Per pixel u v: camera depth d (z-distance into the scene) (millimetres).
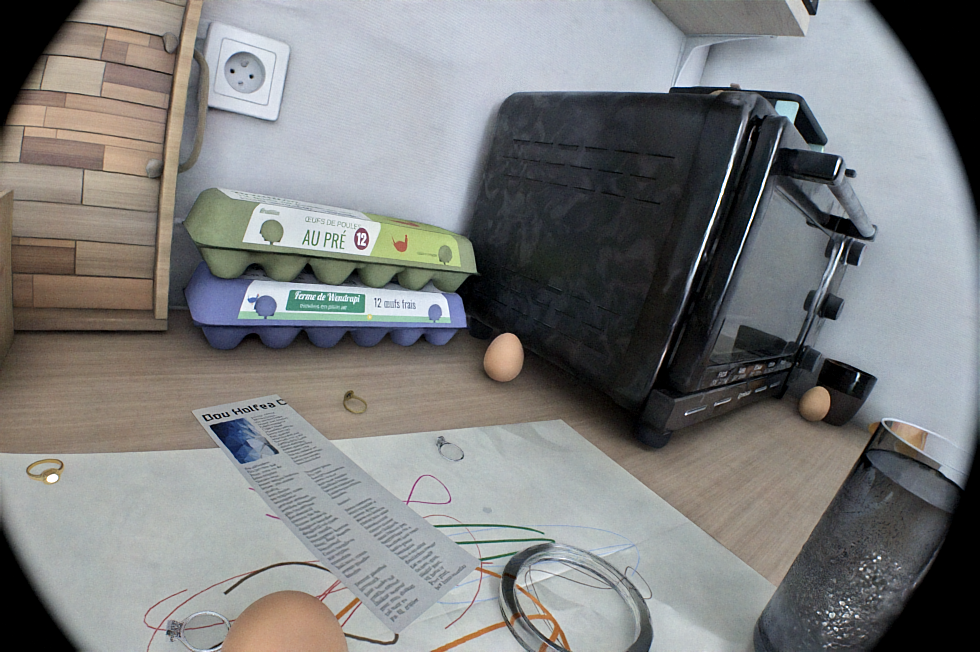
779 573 275
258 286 386
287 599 127
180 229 431
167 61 352
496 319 552
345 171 515
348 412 348
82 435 238
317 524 230
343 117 489
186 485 229
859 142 661
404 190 570
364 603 191
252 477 250
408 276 481
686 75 838
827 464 482
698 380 396
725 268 360
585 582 237
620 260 421
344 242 411
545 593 223
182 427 275
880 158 638
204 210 349
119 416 265
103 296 374
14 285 324
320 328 433
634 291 410
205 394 318
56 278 346
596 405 490
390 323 474
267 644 116
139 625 149
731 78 822
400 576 211
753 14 635
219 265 357
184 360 356
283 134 458
